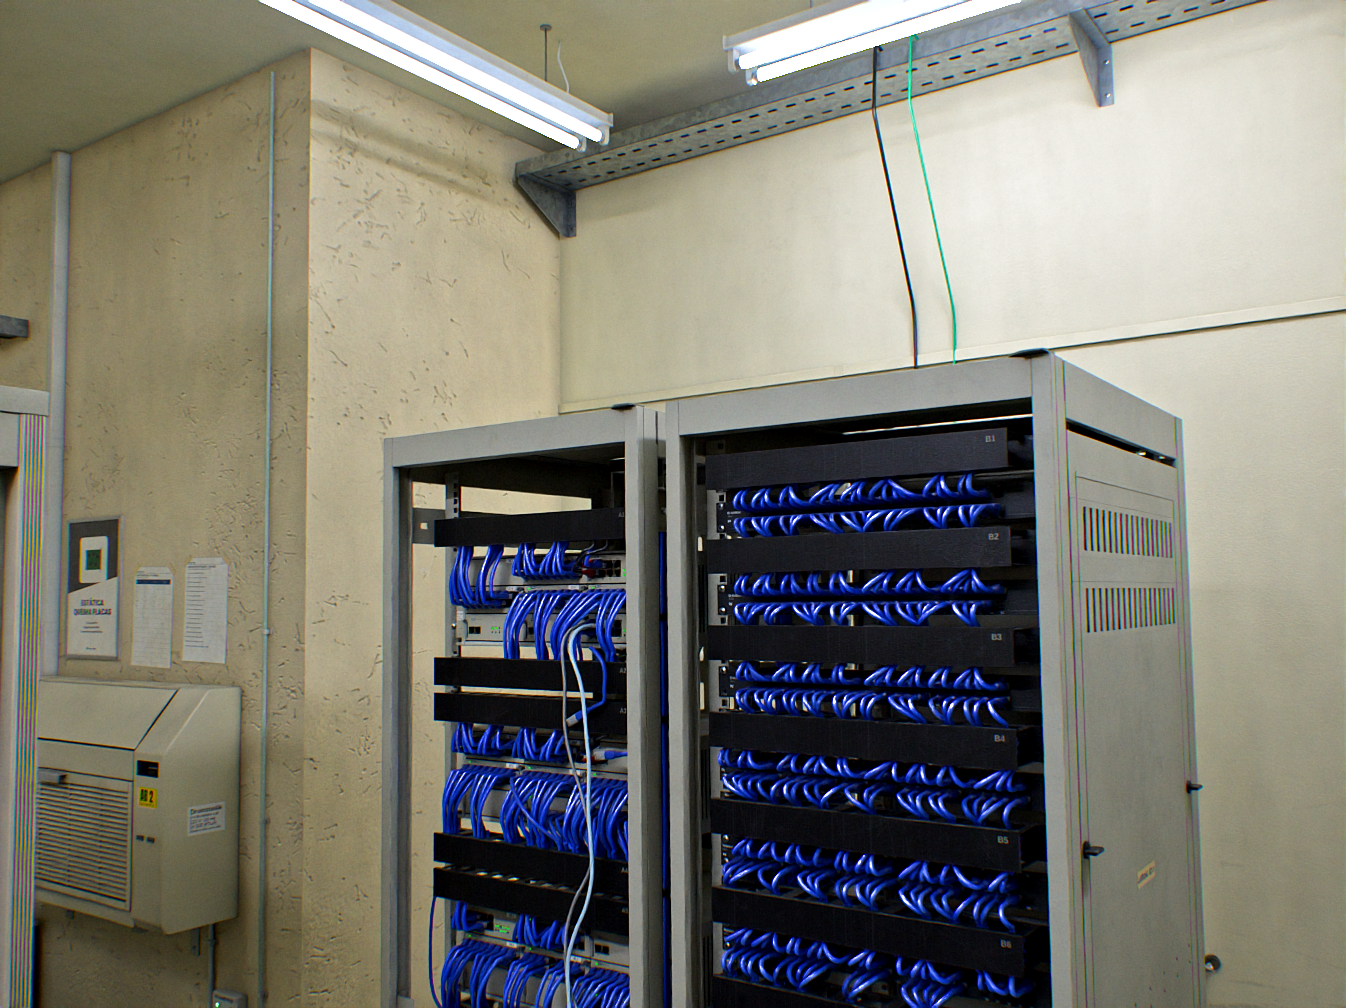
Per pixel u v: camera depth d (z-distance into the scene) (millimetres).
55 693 3529
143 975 3420
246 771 3182
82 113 3589
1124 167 2898
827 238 3377
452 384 3541
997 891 1447
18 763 1322
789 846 1546
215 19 3019
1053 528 1341
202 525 3360
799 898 1531
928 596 1508
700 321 3623
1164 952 1639
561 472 2383
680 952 1610
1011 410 1764
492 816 2000
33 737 1339
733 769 1667
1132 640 1584
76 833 3243
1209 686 2726
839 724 1501
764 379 3463
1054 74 3013
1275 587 2656
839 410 1509
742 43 2724
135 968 3446
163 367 3520
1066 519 1371
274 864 3091
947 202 3166
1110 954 1429
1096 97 2911
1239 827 2674
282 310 3191
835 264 3357
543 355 3886
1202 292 2778
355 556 3211
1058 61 3008
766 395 1575
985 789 1451
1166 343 2820
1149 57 2876
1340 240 2615
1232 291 2740
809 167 3423
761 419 1578
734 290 3555
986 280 3091
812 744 1523
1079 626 1393
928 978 1435
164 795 3011
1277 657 2646
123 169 3711
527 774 1933
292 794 3062
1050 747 1331
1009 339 3047
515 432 1841
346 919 3126
